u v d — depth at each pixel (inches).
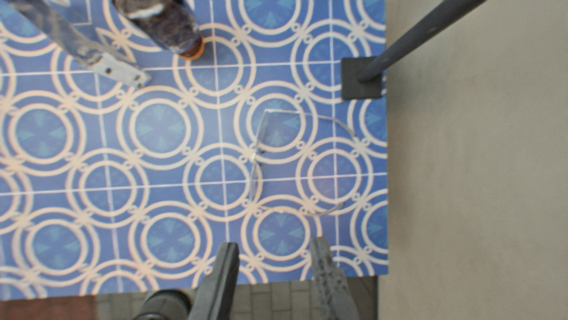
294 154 13.86
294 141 13.79
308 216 14.20
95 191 13.64
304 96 13.59
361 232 14.40
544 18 9.86
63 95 13.14
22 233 13.70
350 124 13.82
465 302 14.67
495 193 12.37
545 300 10.22
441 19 6.58
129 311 45.36
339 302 4.13
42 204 13.60
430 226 17.76
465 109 14.10
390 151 23.50
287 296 46.20
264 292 45.97
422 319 19.23
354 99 13.48
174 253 14.11
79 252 13.91
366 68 11.74
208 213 13.98
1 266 13.82
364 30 13.40
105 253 13.97
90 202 13.69
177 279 14.25
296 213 12.94
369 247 14.50
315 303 46.52
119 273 14.10
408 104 20.05
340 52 13.45
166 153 13.60
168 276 14.22
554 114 9.63
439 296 17.05
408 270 21.04
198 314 4.05
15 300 44.42
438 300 17.18
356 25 13.36
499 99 11.95
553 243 9.84
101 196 13.68
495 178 12.34
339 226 14.32
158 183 13.73
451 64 15.07
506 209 11.81
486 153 12.81
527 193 10.79
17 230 13.68
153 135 13.49
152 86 13.26
